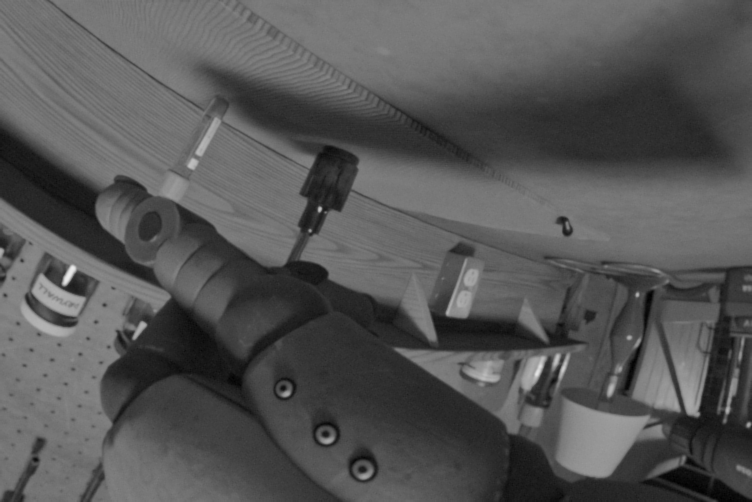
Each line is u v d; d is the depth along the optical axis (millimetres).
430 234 500
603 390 329
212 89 238
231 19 117
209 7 117
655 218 135
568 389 402
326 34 106
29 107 293
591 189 129
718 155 70
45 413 162
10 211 188
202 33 143
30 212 205
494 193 174
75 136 312
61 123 308
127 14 180
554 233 228
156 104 370
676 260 229
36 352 194
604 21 57
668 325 879
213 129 221
